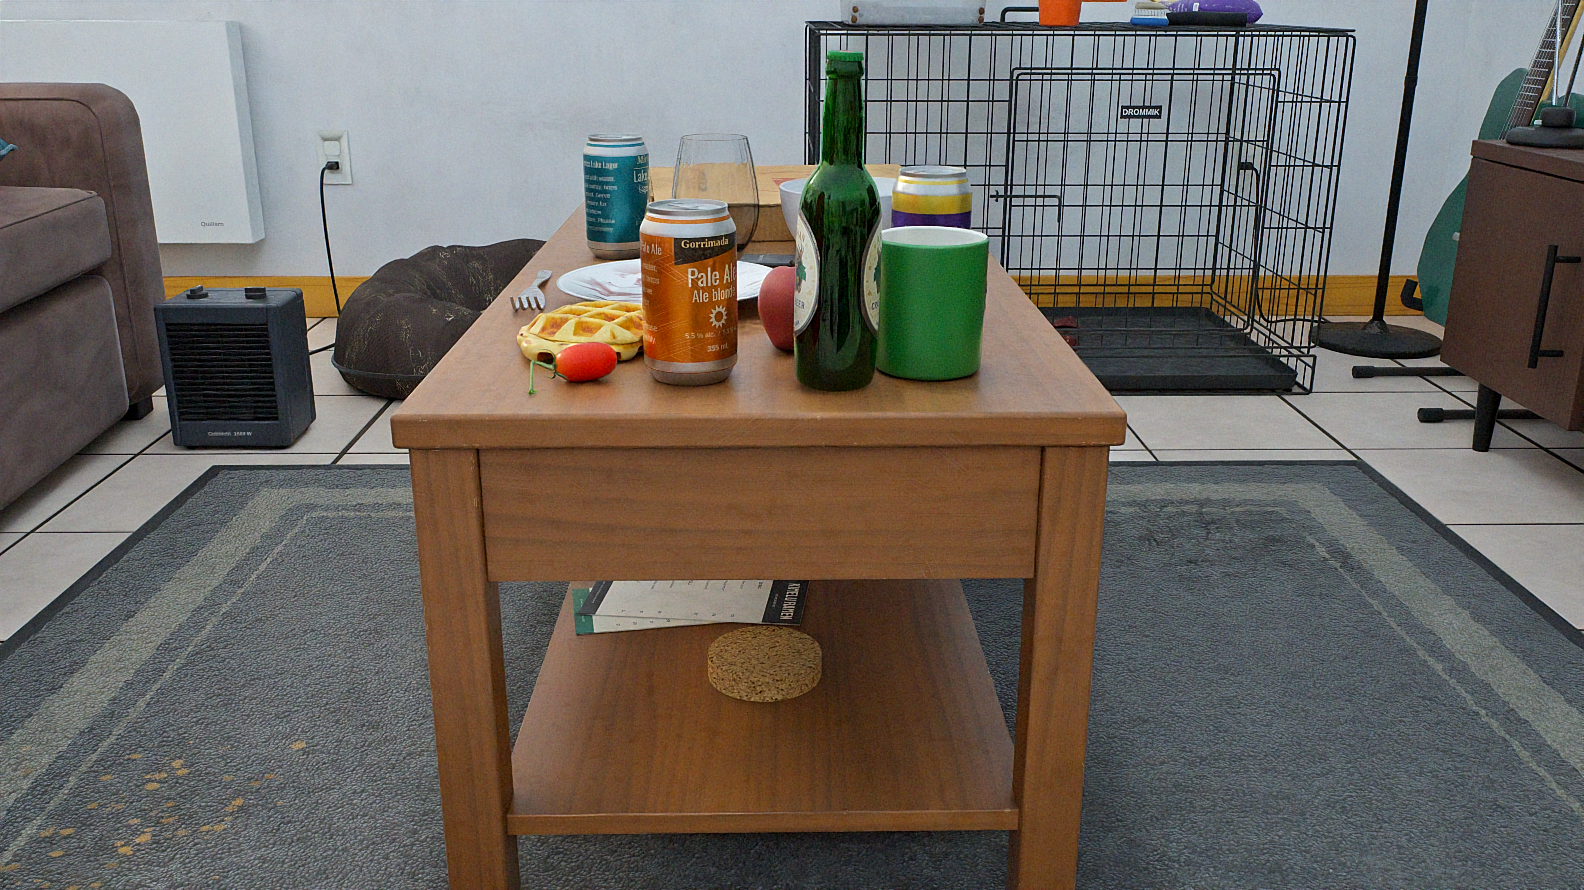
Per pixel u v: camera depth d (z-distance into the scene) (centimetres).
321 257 292.9
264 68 280.3
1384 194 294.1
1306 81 286.2
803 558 91.3
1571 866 109.9
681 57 281.6
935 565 91.7
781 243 145.3
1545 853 111.9
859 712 111.7
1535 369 186.8
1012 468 89.7
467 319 233.4
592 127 285.7
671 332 90.6
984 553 91.5
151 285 217.6
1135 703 134.9
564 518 90.0
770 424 86.6
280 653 144.7
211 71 271.6
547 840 112.8
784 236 146.5
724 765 103.9
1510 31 267.4
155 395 238.9
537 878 108.1
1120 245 296.2
